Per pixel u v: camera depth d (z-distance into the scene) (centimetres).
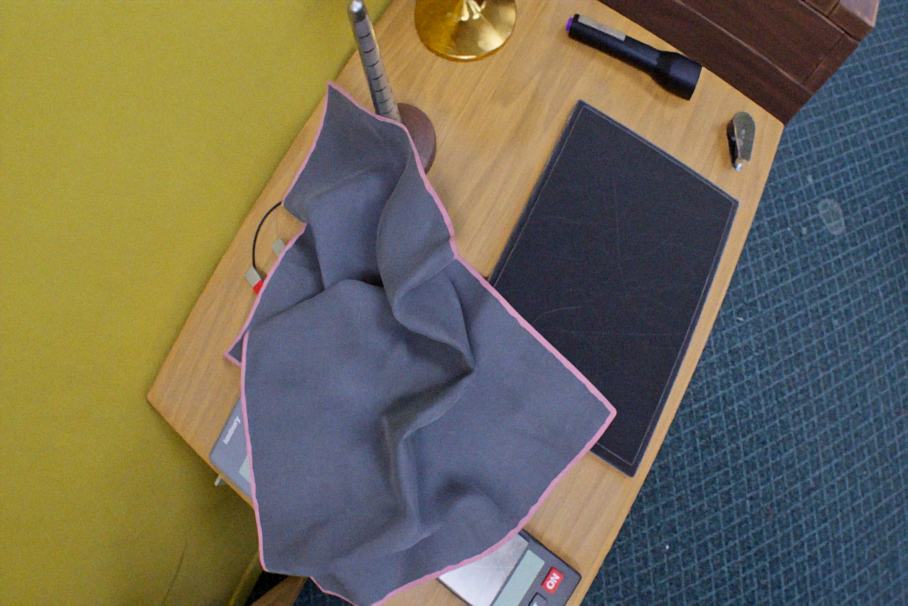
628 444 41.0
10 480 33.1
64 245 30.7
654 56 47.2
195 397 45.3
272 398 41.3
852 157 130.9
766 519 111.7
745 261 126.1
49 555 41.0
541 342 43.1
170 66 32.7
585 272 44.3
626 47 47.9
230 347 44.4
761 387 118.9
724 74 57.9
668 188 45.6
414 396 42.1
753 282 124.7
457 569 39.2
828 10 41.5
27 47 22.2
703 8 52.2
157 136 34.8
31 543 37.9
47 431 35.6
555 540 41.1
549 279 44.3
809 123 133.8
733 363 120.7
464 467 42.7
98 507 46.3
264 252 48.0
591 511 41.5
